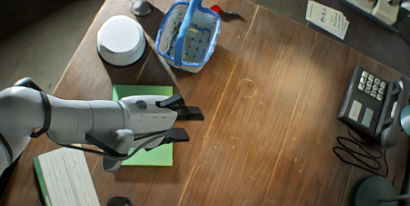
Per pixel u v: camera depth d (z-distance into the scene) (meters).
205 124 1.089
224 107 1.114
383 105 1.155
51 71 1.855
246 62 1.172
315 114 1.155
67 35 1.930
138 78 1.100
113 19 1.074
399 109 1.094
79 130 0.558
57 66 1.868
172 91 1.104
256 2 2.180
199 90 1.118
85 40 1.110
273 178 1.070
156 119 0.642
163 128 0.670
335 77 1.208
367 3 1.325
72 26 1.950
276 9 2.187
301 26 1.249
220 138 1.083
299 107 1.153
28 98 0.501
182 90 1.110
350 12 1.356
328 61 1.223
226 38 1.187
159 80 1.108
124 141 0.560
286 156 1.097
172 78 1.117
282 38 1.221
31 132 0.520
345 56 1.241
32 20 1.924
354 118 1.123
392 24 1.339
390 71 1.256
